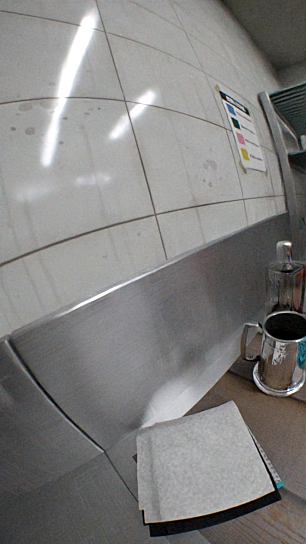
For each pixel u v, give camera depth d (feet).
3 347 0.445
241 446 0.553
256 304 1.545
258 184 1.583
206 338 1.098
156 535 0.282
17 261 0.522
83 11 0.334
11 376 0.458
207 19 0.948
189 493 0.413
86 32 0.404
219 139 1.135
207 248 1.006
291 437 0.533
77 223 0.643
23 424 0.468
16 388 0.466
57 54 0.384
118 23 0.470
